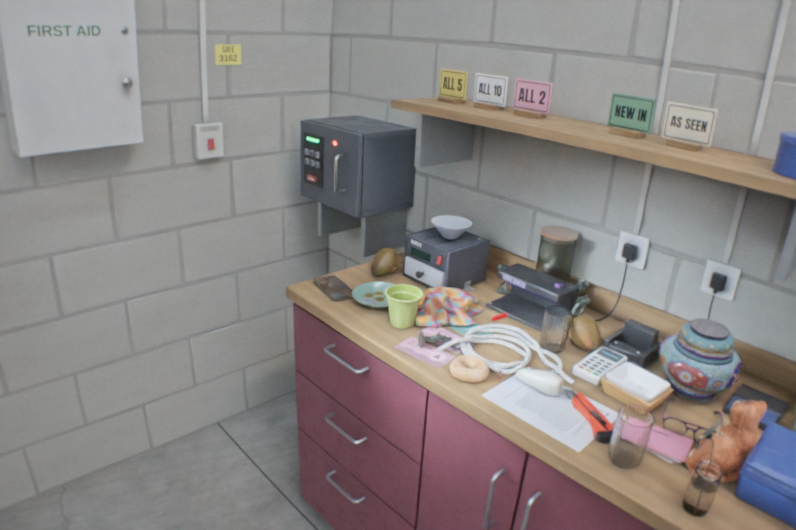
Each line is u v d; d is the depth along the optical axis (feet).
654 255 4.620
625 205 4.721
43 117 4.663
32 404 5.792
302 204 7.640
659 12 4.122
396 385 4.355
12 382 5.573
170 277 6.584
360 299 5.017
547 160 5.203
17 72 4.406
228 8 6.035
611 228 4.866
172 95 5.922
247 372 7.840
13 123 4.558
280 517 6.235
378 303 4.948
